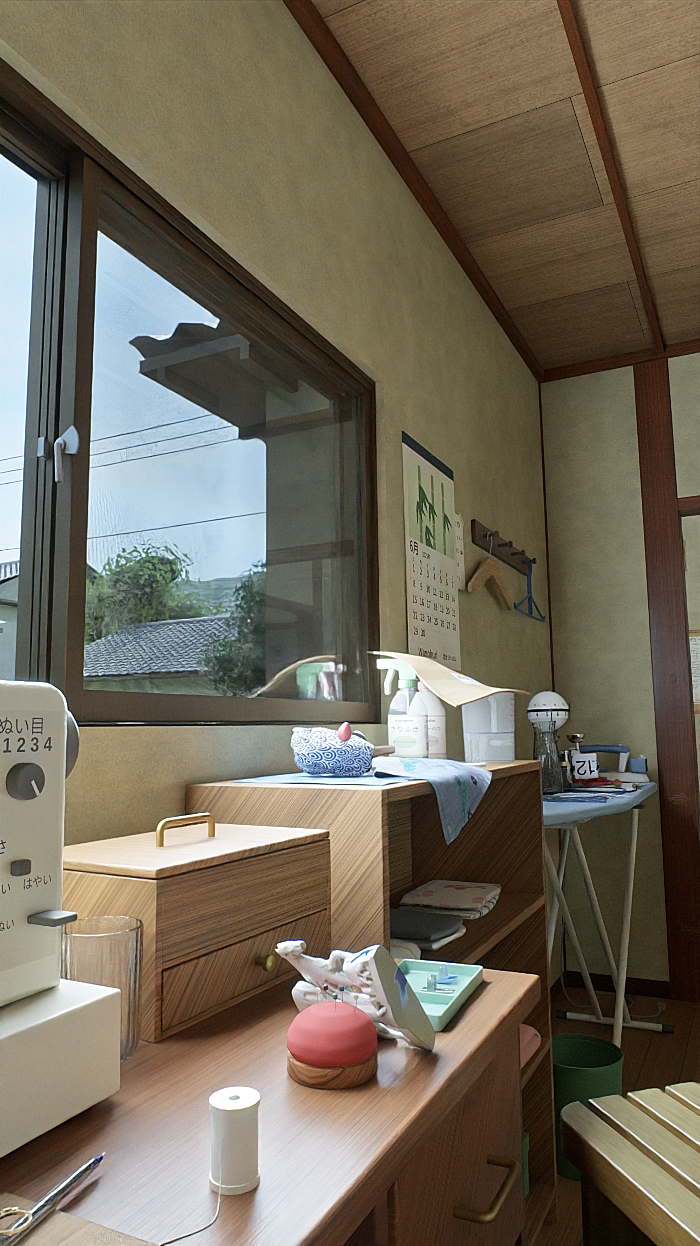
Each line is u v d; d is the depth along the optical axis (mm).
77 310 1034
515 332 2883
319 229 1604
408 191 2080
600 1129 715
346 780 1109
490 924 1404
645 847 2931
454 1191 616
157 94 1162
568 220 2294
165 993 670
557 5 1594
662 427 3056
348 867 989
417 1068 602
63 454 1016
